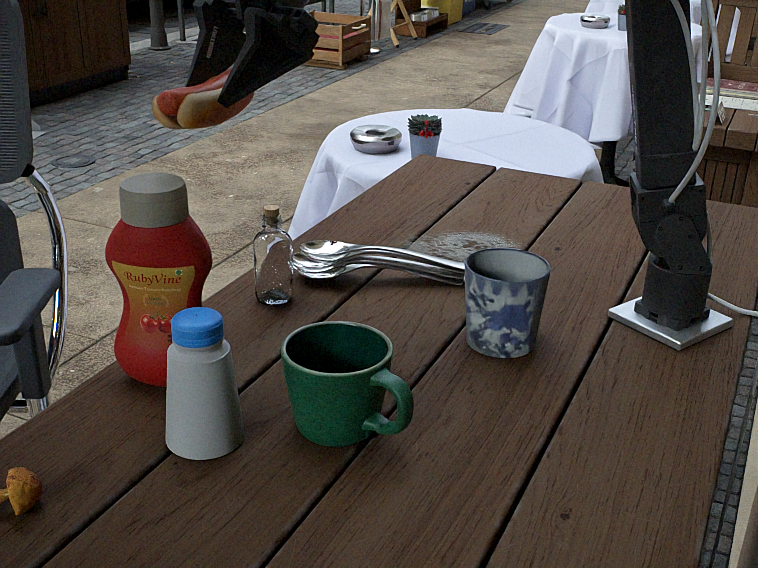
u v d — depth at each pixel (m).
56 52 5.137
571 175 1.907
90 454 0.704
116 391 0.785
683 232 0.841
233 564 0.600
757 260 1.073
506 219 1.175
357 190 1.917
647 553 0.618
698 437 0.743
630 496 0.673
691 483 0.688
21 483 0.628
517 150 2.067
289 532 0.635
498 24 7.904
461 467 0.699
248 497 0.662
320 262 1.001
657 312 0.897
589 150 2.050
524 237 1.121
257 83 0.762
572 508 0.659
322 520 0.641
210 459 0.702
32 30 4.937
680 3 0.770
